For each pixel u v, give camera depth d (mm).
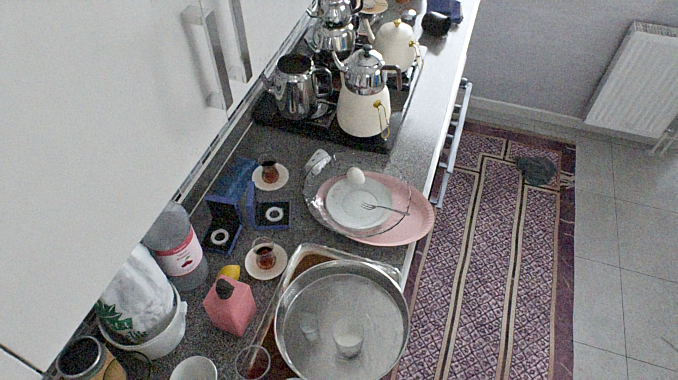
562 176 2589
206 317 1107
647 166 2652
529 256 2254
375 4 1997
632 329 2027
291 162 1433
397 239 1251
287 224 1264
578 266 2227
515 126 2857
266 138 1499
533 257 2250
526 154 2696
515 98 2837
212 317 1043
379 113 1309
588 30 2397
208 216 1298
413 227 1277
